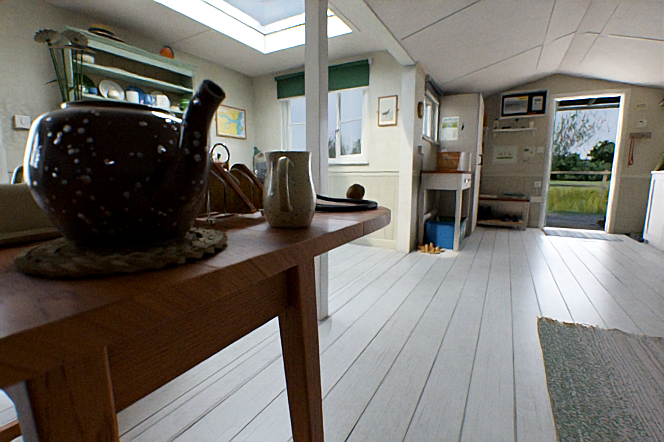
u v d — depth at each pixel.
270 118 3.986
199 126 0.216
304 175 0.400
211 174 0.460
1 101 2.010
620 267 2.691
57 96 2.280
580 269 2.644
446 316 1.780
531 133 4.592
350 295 2.098
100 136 0.212
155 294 0.191
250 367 1.306
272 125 3.985
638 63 3.310
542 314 1.791
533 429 0.970
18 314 0.153
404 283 2.328
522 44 3.074
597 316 1.753
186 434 0.956
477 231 4.456
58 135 0.208
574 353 1.378
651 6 2.312
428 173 3.323
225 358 1.369
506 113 4.653
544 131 4.508
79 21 2.353
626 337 1.500
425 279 2.415
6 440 0.728
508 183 4.829
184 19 2.492
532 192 4.685
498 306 1.910
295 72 3.709
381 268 2.702
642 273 2.517
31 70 2.132
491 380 1.216
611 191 4.249
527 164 4.587
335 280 2.396
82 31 2.166
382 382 1.212
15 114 2.080
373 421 1.016
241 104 3.909
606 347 1.418
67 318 0.151
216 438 0.943
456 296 2.074
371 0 1.888
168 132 0.242
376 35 2.313
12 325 0.141
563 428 0.960
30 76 2.130
